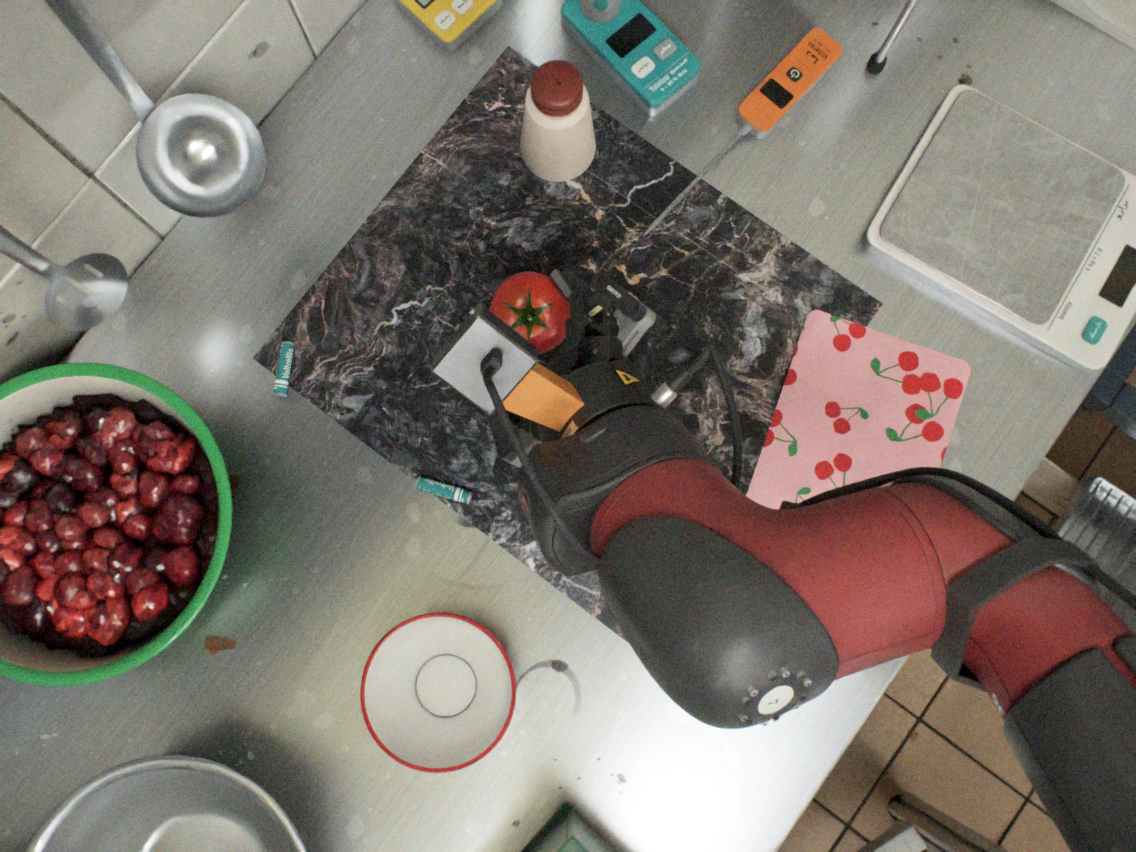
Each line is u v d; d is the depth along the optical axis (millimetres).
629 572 495
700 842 748
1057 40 852
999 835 1576
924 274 803
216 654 774
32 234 696
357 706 767
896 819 1562
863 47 853
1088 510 1323
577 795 754
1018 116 818
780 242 823
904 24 779
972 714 1607
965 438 796
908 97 845
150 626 723
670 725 762
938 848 1386
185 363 813
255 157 715
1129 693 429
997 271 796
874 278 819
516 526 787
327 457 799
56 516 726
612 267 821
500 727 717
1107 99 843
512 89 848
